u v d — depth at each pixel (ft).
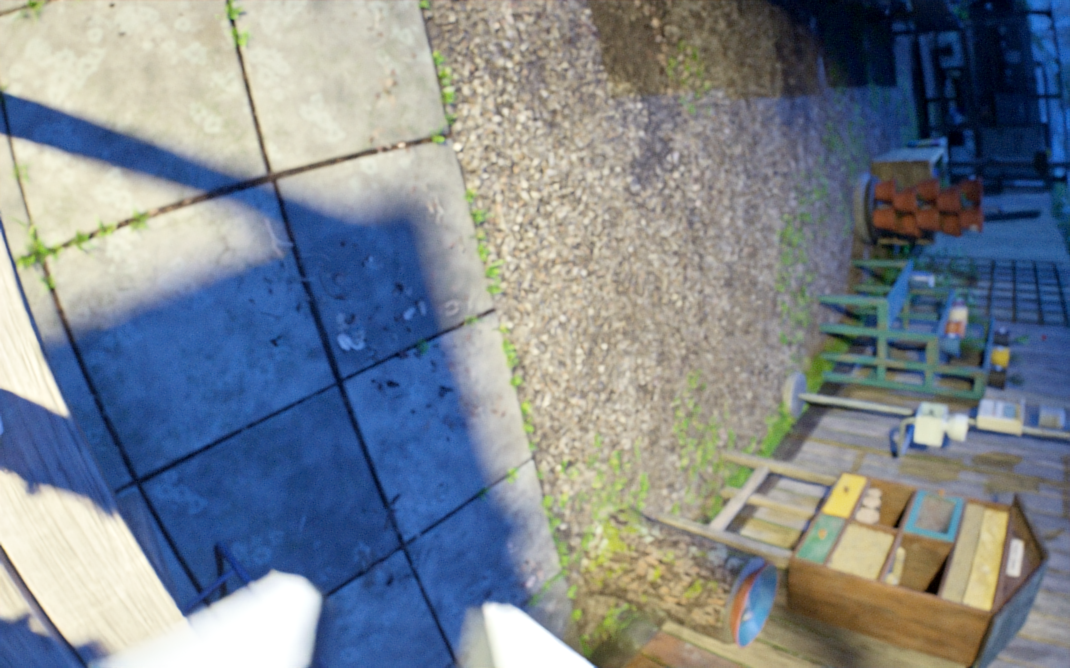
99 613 0.930
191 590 3.151
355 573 4.024
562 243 5.204
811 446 9.049
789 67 8.787
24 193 2.298
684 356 6.938
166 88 2.754
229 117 3.059
